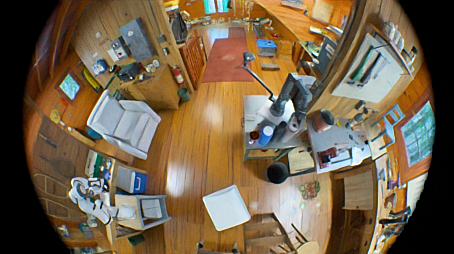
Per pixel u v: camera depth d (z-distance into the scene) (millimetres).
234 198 827
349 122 792
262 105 1147
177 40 2298
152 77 1497
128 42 1090
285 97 882
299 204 1207
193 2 3938
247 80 2439
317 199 1184
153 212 1045
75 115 1311
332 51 558
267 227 936
